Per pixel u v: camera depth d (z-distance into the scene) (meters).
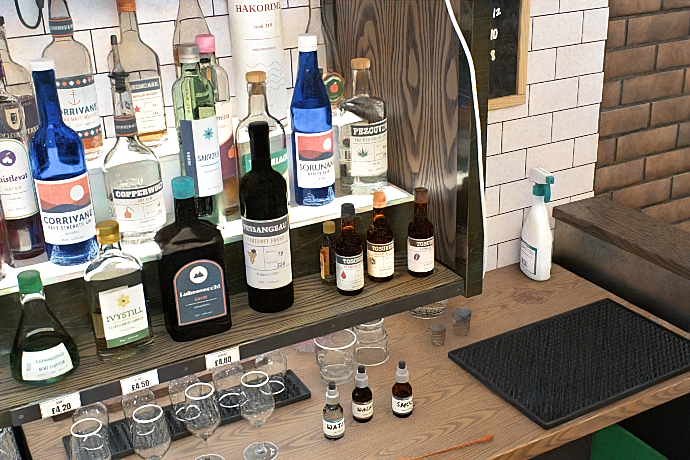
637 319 1.853
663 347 1.754
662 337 1.791
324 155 1.456
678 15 2.160
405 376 1.536
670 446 1.907
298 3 1.658
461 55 1.316
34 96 1.364
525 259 2.082
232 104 1.660
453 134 1.395
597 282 2.091
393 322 1.899
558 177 2.143
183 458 1.476
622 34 2.090
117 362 1.229
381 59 1.548
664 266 1.871
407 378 1.541
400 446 1.486
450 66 1.362
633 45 2.126
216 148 1.348
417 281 1.440
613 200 2.267
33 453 1.503
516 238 2.144
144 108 1.456
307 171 1.462
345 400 1.622
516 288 2.033
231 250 1.386
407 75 1.481
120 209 1.330
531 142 2.062
